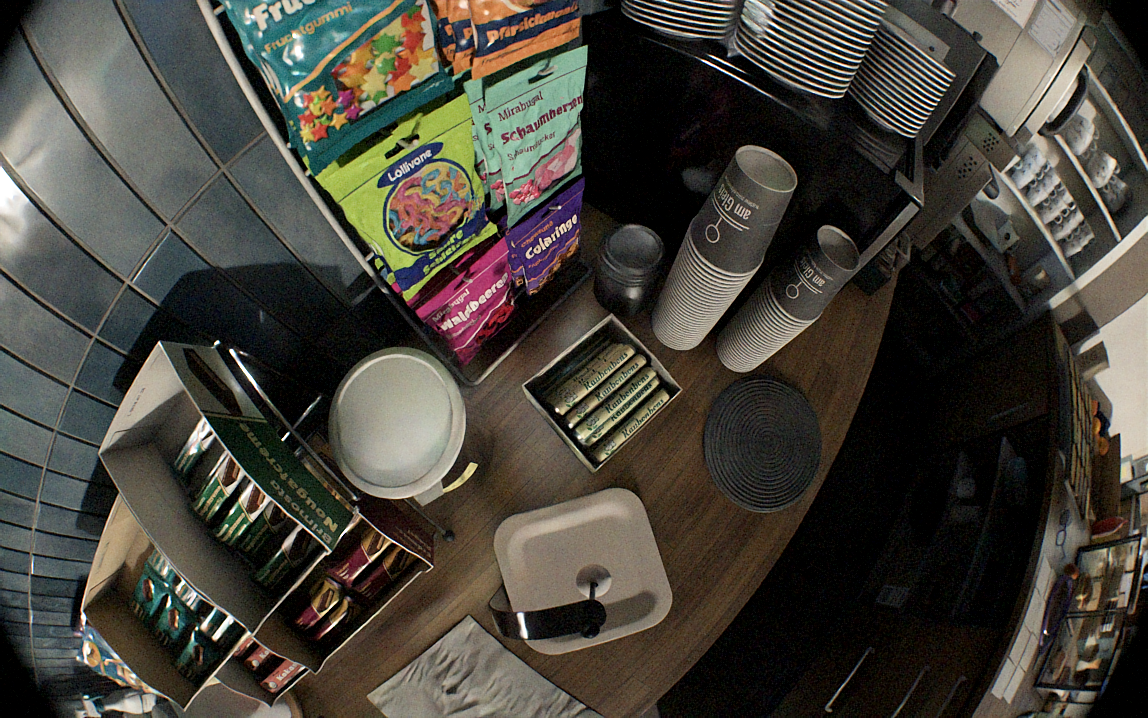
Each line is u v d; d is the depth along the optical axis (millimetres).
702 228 339
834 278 296
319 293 357
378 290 437
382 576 339
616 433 441
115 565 128
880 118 264
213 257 218
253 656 247
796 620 1036
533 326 543
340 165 220
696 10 277
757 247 315
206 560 181
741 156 276
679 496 455
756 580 402
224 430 190
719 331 552
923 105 216
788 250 401
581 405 438
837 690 643
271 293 298
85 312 109
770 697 889
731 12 270
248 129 182
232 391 235
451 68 260
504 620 271
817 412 498
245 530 216
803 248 320
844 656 757
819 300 327
